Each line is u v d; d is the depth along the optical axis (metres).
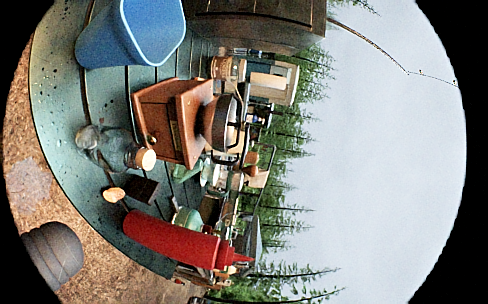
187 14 0.180
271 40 0.283
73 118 0.069
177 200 0.362
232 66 4.428
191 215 0.343
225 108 0.177
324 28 0.159
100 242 0.507
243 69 0.399
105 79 0.098
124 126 0.150
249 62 4.050
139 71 0.150
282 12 0.156
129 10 0.055
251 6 0.158
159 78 0.201
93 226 0.091
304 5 0.138
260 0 0.149
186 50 0.256
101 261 0.445
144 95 0.155
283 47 0.324
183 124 0.165
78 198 0.077
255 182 1.414
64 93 0.051
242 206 18.940
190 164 0.208
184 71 0.279
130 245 0.157
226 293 8.790
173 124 0.171
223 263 0.137
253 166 0.273
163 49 0.084
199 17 0.183
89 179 0.097
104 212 0.115
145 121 0.177
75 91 0.064
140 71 0.152
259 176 1.388
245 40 0.321
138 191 0.164
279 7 0.151
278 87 0.939
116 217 0.137
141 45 0.087
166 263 0.283
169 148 0.202
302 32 0.182
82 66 0.063
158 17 0.072
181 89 0.177
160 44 0.086
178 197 0.368
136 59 0.059
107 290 0.340
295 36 0.214
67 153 0.066
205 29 0.243
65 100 0.055
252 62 4.020
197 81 0.228
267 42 0.308
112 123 0.127
